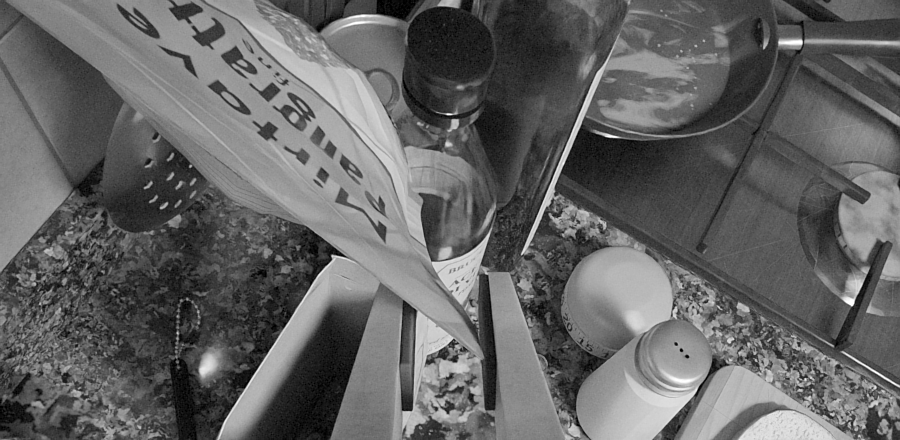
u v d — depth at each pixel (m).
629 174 0.623
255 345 0.468
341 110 0.198
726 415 0.513
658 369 0.405
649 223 0.615
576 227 0.541
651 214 0.618
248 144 0.135
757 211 0.643
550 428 0.124
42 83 0.358
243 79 0.162
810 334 0.604
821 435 0.508
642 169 0.627
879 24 0.605
